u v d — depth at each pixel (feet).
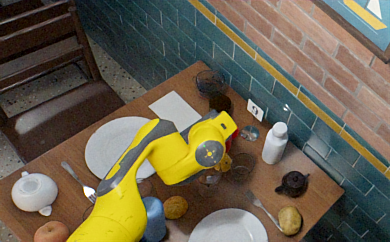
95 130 4.895
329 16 3.773
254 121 5.615
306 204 5.243
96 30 7.703
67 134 5.660
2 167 6.510
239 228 4.804
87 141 4.802
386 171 4.748
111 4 6.645
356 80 4.171
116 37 7.312
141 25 6.426
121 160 3.247
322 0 3.763
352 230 6.084
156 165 3.560
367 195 5.277
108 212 2.923
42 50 6.158
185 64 6.279
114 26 7.082
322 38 4.119
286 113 5.326
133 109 5.171
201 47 5.681
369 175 4.990
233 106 5.632
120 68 7.994
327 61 4.270
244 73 5.391
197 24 5.394
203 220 4.695
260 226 4.861
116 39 7.365
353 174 5.197
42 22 5.049
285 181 5.096
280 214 4.934
